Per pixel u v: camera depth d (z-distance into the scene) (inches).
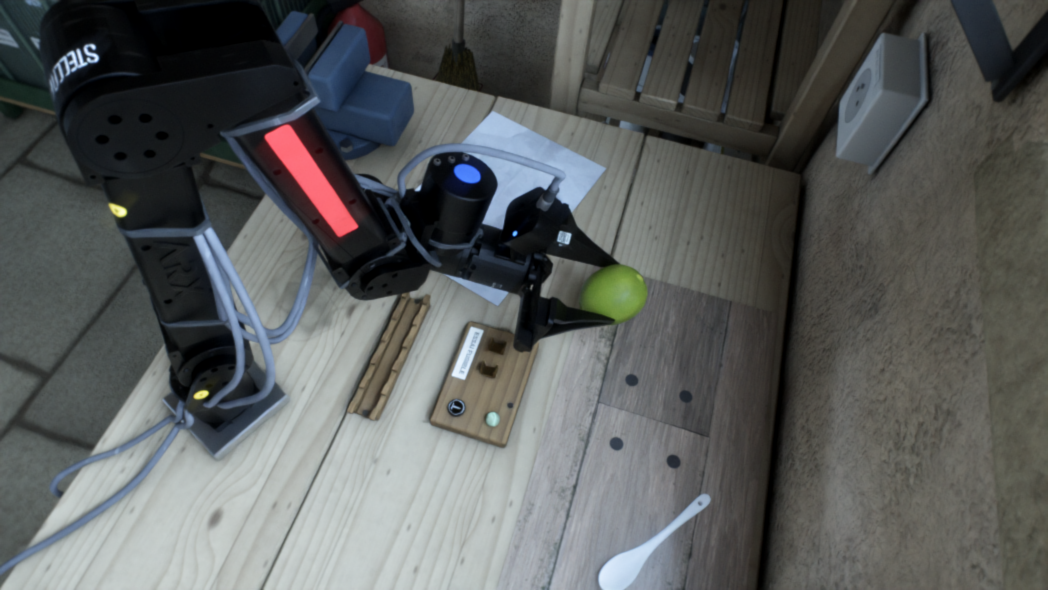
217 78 13.04
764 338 28.58
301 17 30.63
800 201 34.01
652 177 33.19
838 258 27.25
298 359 27.01
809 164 34.87
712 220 31.95
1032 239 14.32
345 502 24.14
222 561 22.90
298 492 24.25
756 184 33.31
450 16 70.11
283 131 15.69
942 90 21.02
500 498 24.50
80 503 23.65
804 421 24.75
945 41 21.88
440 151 19.88
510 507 24.35
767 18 39.11
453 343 27.74
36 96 72.02
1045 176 14.61
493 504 24.37
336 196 18.34
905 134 22.98
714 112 34.76
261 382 25.79
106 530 23.23
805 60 37.29
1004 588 12.22
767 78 36.32
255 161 16.06
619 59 36.51
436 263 22.48
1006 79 16.25
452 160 21.94
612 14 38.55
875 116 22.81
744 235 31.57
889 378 19.30
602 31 37.70
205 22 15.34
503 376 26.38
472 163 22.39
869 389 20.43
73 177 75.21
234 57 13.35
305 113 15.60
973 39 15.89
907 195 22.04
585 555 23.55
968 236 17.43
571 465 25.23
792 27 38.79
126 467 24.40
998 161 16.52
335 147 17.58
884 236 23.24
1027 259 14.29
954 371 16.41
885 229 23.20
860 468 19.66
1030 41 15.67
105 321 65.75
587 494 24.68
